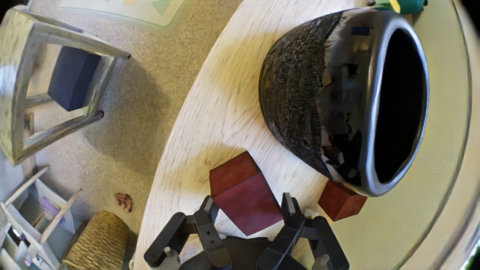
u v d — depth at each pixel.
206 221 0.120
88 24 0.449
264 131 0.179
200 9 0.585
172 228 0.109
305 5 0.135
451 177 0.083
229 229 0.222
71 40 0.206
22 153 0.150
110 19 0.484
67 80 0.354
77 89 0.397
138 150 0.756
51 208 0.499
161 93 0.691
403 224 0.151
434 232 0.078
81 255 0.421
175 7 0.550
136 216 0.889
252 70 0.154
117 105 0.657
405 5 0.105
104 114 0.652
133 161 0.768
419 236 0.107
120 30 0.529
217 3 0.587
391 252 0.144
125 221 0.888
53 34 0.132
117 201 0.772
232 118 0.167
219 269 0.072
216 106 0.160
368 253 0.187
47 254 0.244
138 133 0.728
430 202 0.114
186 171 0.177
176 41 0.622
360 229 0.233
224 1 0.588
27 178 0.438
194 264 0.079
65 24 0.246
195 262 0.081
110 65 0.479
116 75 0.606
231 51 0.143
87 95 0.478
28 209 0.415
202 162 0.177
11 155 0.104
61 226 0.630
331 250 0.079
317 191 0.233
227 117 0.166
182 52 0.647
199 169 0.179
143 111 0.699
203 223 0.118
